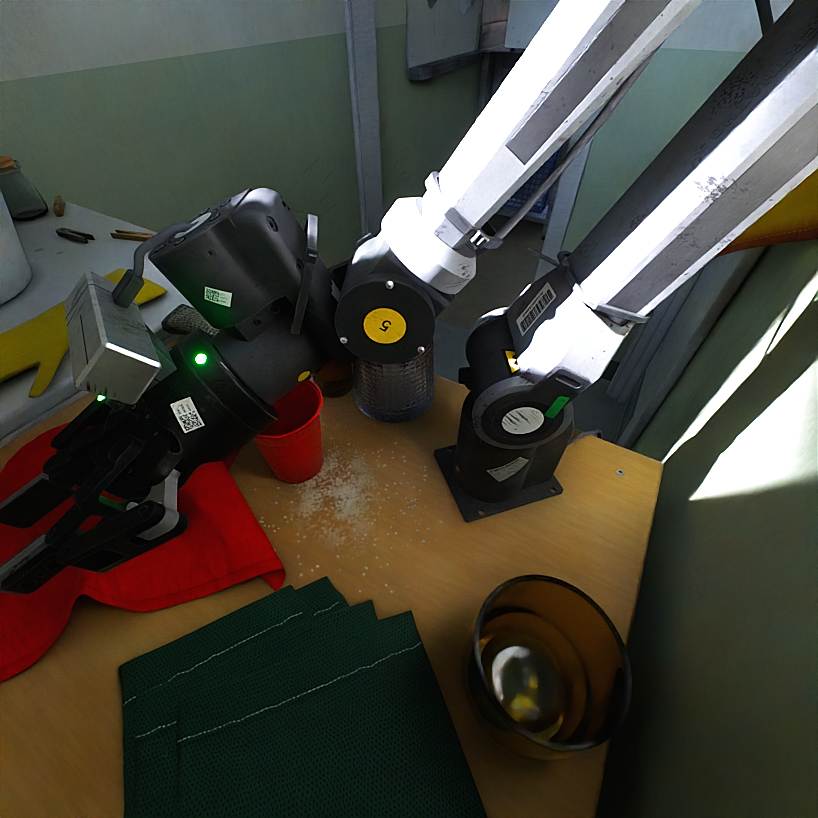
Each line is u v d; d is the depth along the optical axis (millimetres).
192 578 309
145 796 224
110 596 288
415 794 222
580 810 223
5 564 219
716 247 187
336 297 245
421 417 424
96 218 783
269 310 235
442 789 226
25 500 252
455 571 314
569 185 1303
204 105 1065
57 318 524
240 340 238
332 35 1325
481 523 341
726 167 165
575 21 140
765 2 178
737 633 215
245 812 218
